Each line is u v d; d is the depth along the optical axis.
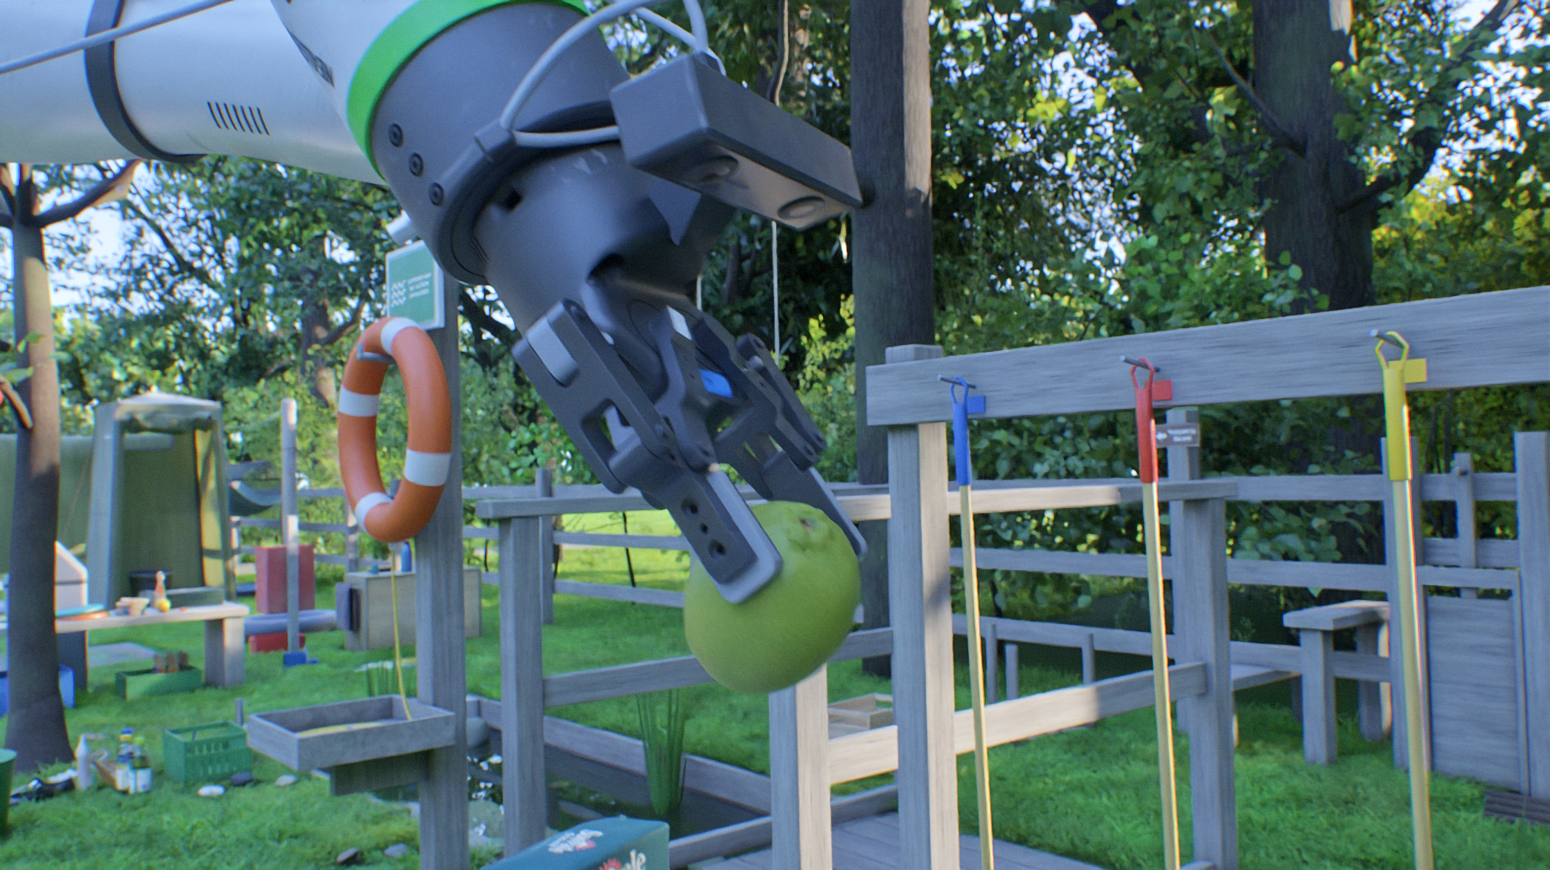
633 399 0.375
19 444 4.785
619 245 0.417
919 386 1.963
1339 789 4.040
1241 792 3.904
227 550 10.446
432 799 3.274
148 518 10.884
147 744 5.151
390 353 3.198
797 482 0.454
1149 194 6.496
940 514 2.025
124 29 0.543
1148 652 5.068
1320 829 3.523
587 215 0.420
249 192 13.761
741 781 4.512
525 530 3.140
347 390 3.413
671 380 0.404
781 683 0.408
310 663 7.298
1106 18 7.518
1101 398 1.696
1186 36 7.102
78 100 0.641
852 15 6.479
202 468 10.932
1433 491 4.201
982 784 1.842
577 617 9.237
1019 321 5.846
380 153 0.451
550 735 5.612
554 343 0.381
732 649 0.397
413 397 3.059
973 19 7.978
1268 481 4.663
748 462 0.463
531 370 0.385
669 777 4.616
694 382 0.406
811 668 0.408
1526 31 4.707
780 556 0.385
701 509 0.383
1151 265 6.254
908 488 2.013
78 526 13.470
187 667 6.610
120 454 10.000
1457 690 4.074
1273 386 1.502
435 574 3.297
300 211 14.260
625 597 8.156
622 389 0.373
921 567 1.993
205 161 22.230
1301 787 3.948
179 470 11.051
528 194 0.425
